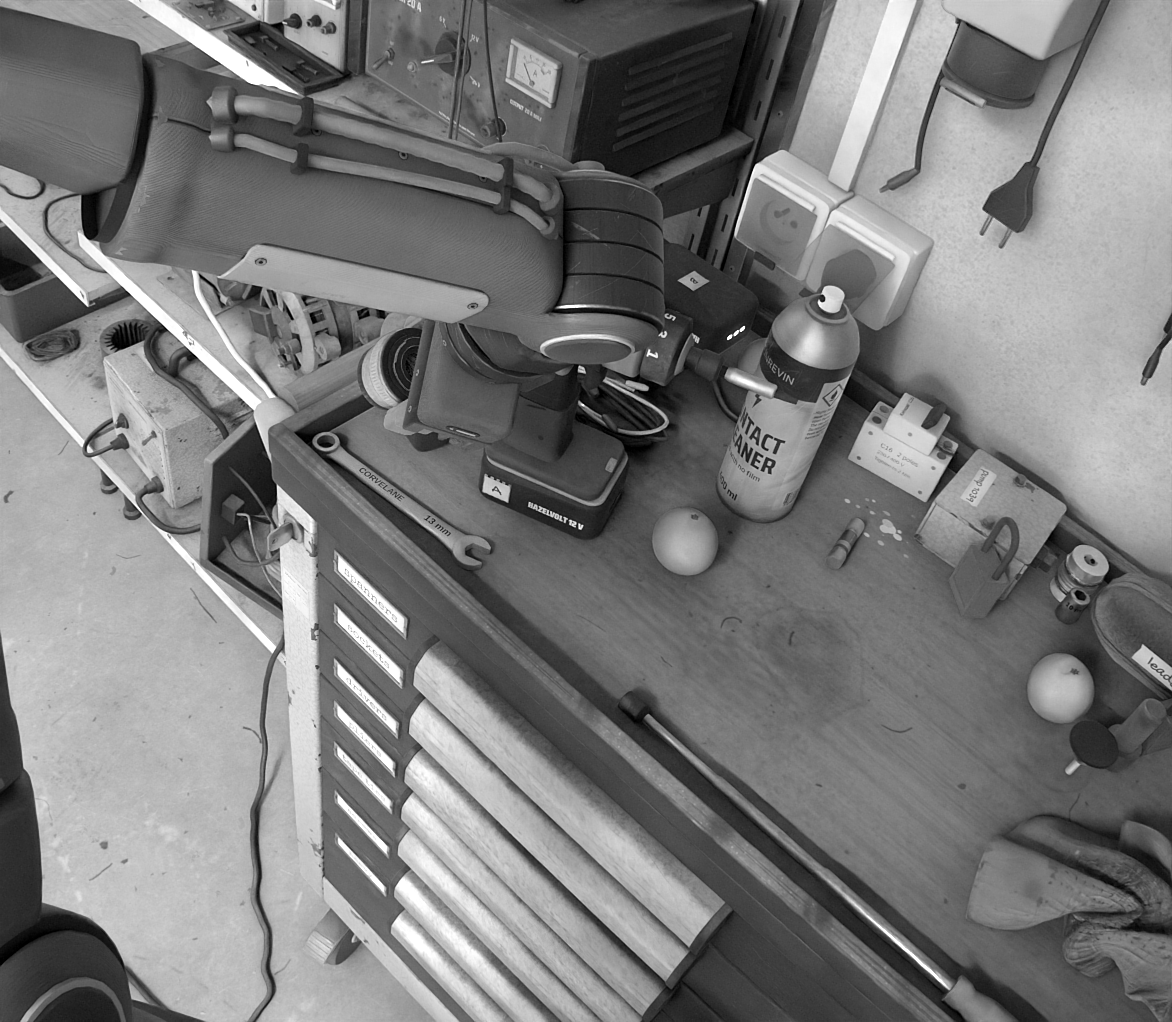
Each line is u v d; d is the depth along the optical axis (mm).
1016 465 1005
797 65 1162
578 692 757
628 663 803
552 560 855
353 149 402
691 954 777
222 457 1506
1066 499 984
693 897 733
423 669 832
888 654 844
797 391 811
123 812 1642
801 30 1138
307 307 1370
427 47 1099
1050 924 710
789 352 797
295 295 1369
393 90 1168
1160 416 882
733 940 755
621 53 982
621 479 872
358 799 1154
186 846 1625
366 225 407
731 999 799
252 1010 1483
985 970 683
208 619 1896
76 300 2044
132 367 1741
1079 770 797
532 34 996
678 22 1035
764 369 827
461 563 833
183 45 1600
